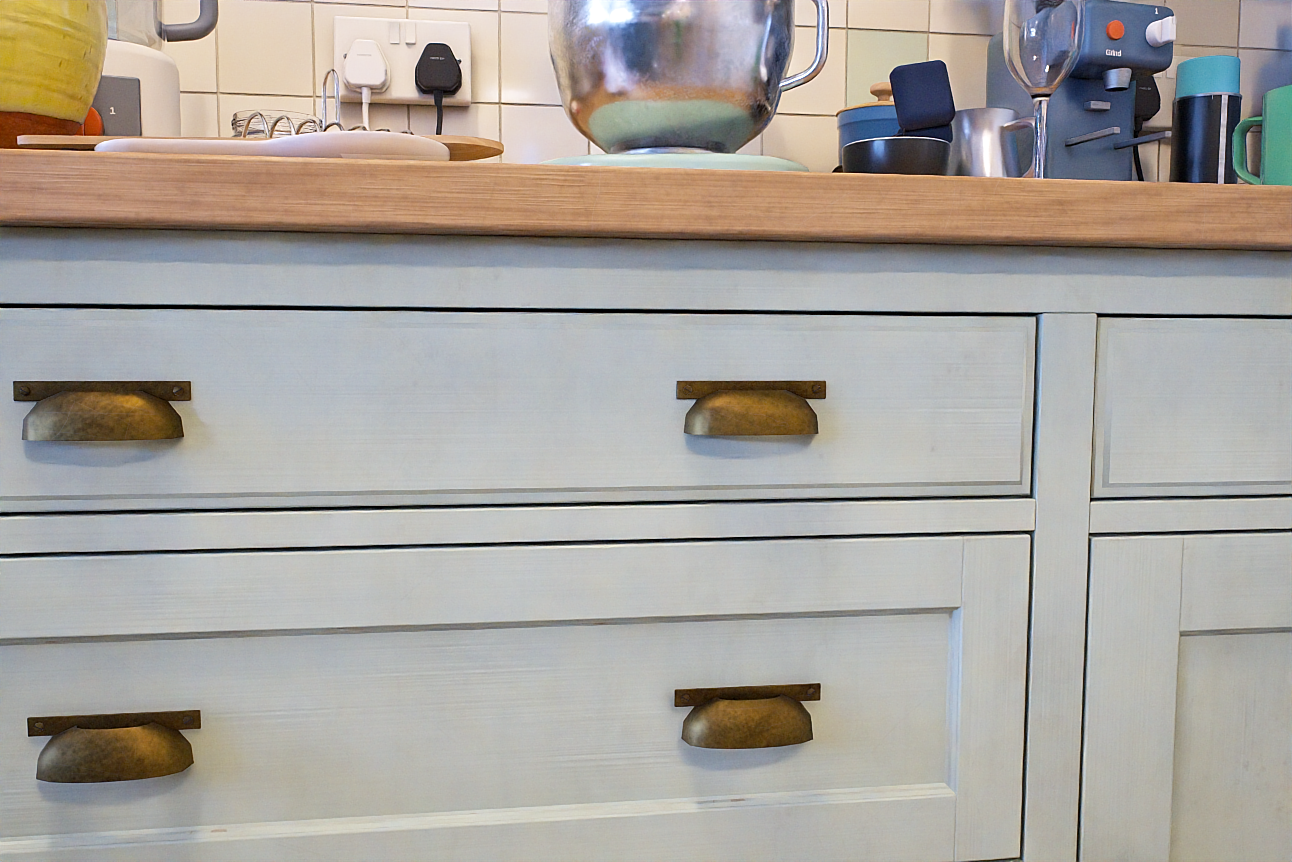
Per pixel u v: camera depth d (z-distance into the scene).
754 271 0.703
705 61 0.814
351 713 0.695
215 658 0.680
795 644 0.736
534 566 0.697
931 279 0.721
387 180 0.634
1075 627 0.757
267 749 0.689
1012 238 0.695
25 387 0.640
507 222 0.646
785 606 0.724
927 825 0.753
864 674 0.745
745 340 0.705
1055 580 0.752
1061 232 0.699
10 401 0.643
